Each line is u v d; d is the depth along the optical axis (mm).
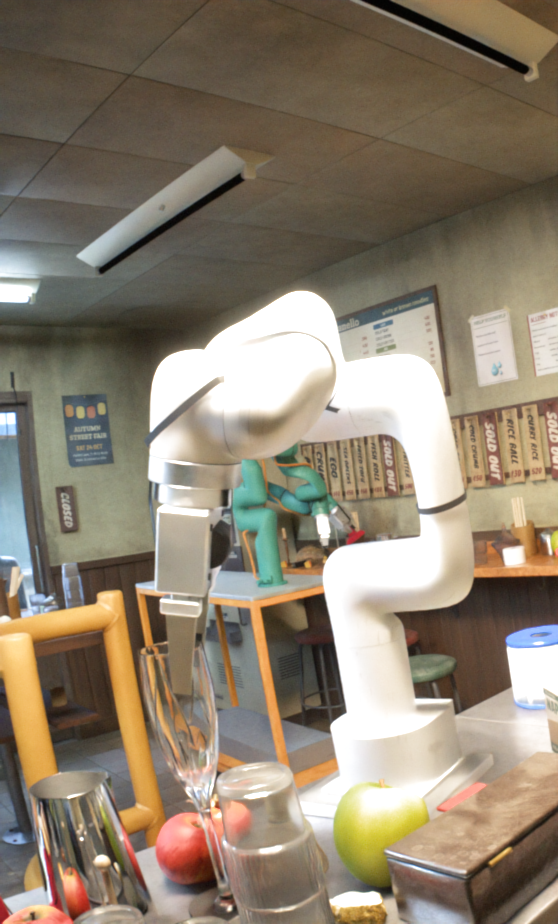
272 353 664
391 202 3175
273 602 2826
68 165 2224
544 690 914
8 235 2673
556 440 3114
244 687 3917
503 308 3306
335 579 838
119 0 1482
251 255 3577
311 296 813
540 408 3174
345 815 616
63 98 1825
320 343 683
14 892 2058
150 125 2099
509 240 3285
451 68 2107
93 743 3760
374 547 849
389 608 833
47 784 569
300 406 616
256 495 3039
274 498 3555
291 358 626
